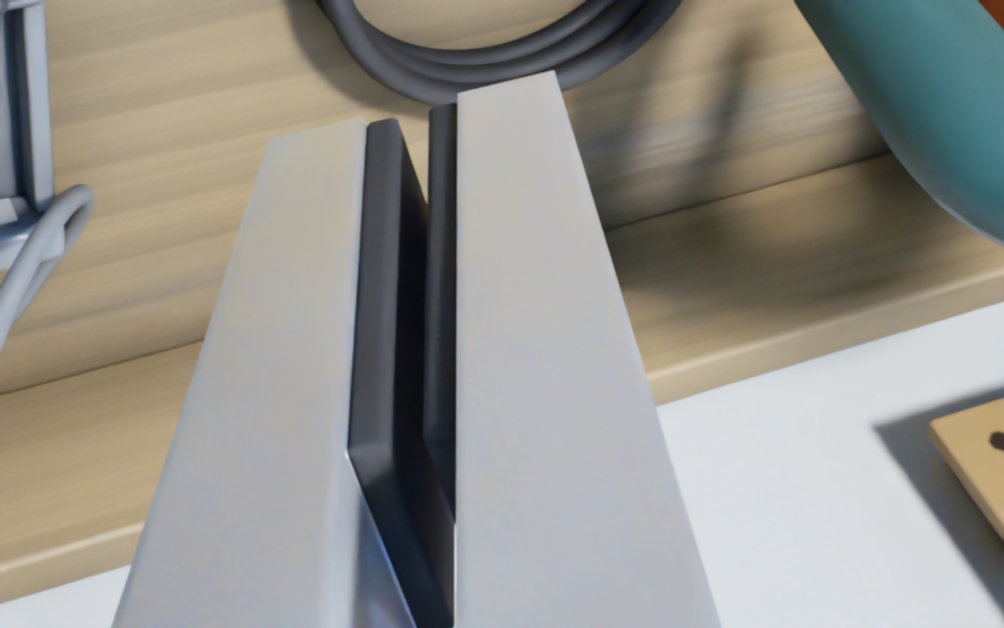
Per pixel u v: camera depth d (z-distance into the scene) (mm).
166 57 469
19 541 491
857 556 521
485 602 97
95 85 466
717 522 526
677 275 558
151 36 463
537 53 501
